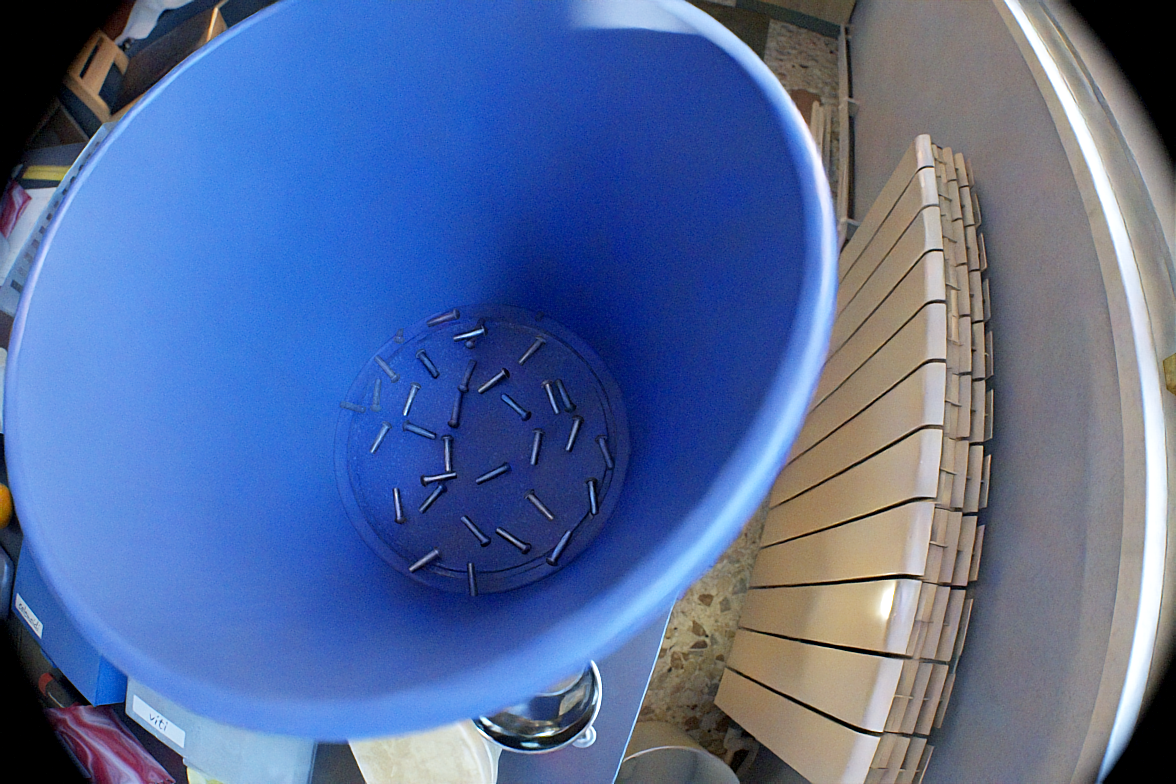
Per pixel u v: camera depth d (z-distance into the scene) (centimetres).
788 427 11.6
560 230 35.3
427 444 43.4
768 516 104.9
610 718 37.7
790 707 60.9
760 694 73.2
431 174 32.4
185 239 23.2
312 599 23.3
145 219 20.0
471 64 24.6
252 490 28.7
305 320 35.8
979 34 63.1
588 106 24.8
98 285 17.8
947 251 59.7
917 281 61.0
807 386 11.9
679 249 25.8
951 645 44.3
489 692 9.8
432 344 46.2
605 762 36.5
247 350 30.8
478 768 24.6
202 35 118.5
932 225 60.0
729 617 112.1
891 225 73.6
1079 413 38.9
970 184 64.0
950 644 44.4
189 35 118.0
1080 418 38.6
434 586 39.4
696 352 25.0
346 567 32.5
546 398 44.7
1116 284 31.5
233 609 16.9
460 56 24.1
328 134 26.7
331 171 29.0
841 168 140.0
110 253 18.3
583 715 28.6
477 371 45.4
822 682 55.3
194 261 24.4
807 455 91.6
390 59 23.8
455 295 44.9
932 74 86.2
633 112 23.1
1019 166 54.1
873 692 43.8
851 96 154.8
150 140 18.1
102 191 16.6
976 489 49.4
